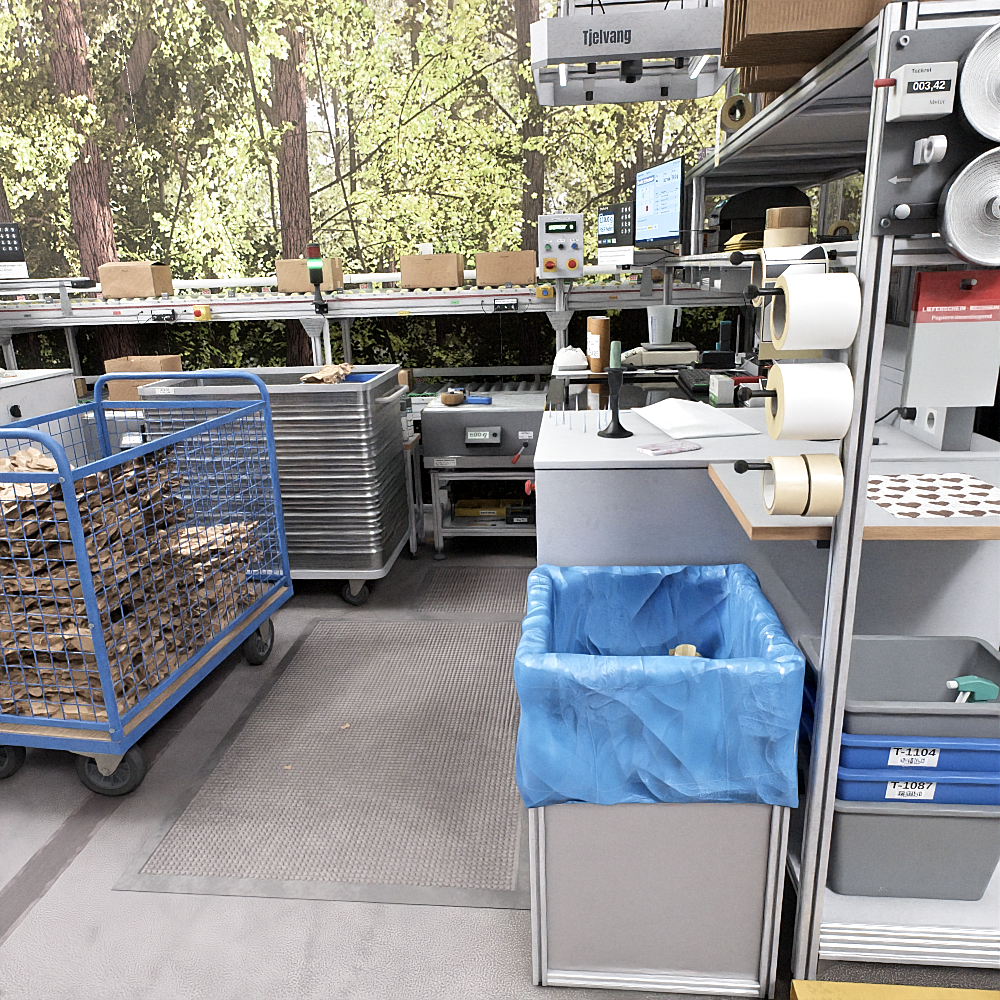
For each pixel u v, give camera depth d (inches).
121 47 174.51
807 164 107.27
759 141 89.30
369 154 176.04
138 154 180.80
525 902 72.60
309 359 190.90
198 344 192.46
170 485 90.36
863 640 67.71
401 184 177.23
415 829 82.44
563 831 60.19
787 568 72.90
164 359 157.71
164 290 173.70
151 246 186.63
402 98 172.05
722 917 61.09
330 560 133.61
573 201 174.81
